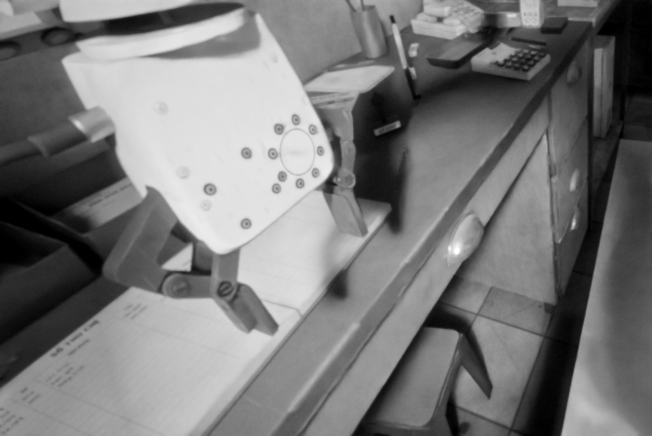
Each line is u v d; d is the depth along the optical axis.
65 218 0.542
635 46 2.365
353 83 0.865
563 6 1.276
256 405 0.335
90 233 0.447
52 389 0.341
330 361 0.366
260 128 0.227
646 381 0.482
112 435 0.309
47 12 0.208
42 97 0.539
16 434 0.313
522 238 1.183
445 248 0.552
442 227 0.518
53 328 0.409
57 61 0.548
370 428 0.844
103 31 0.188
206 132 0.202
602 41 1.831
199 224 0.209
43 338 0.400
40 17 0.212
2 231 0.489
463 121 0.708
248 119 0.220
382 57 0.996
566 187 1.151
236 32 0.209
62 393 0.338
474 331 1.330
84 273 0.447
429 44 1.055
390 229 0.497
